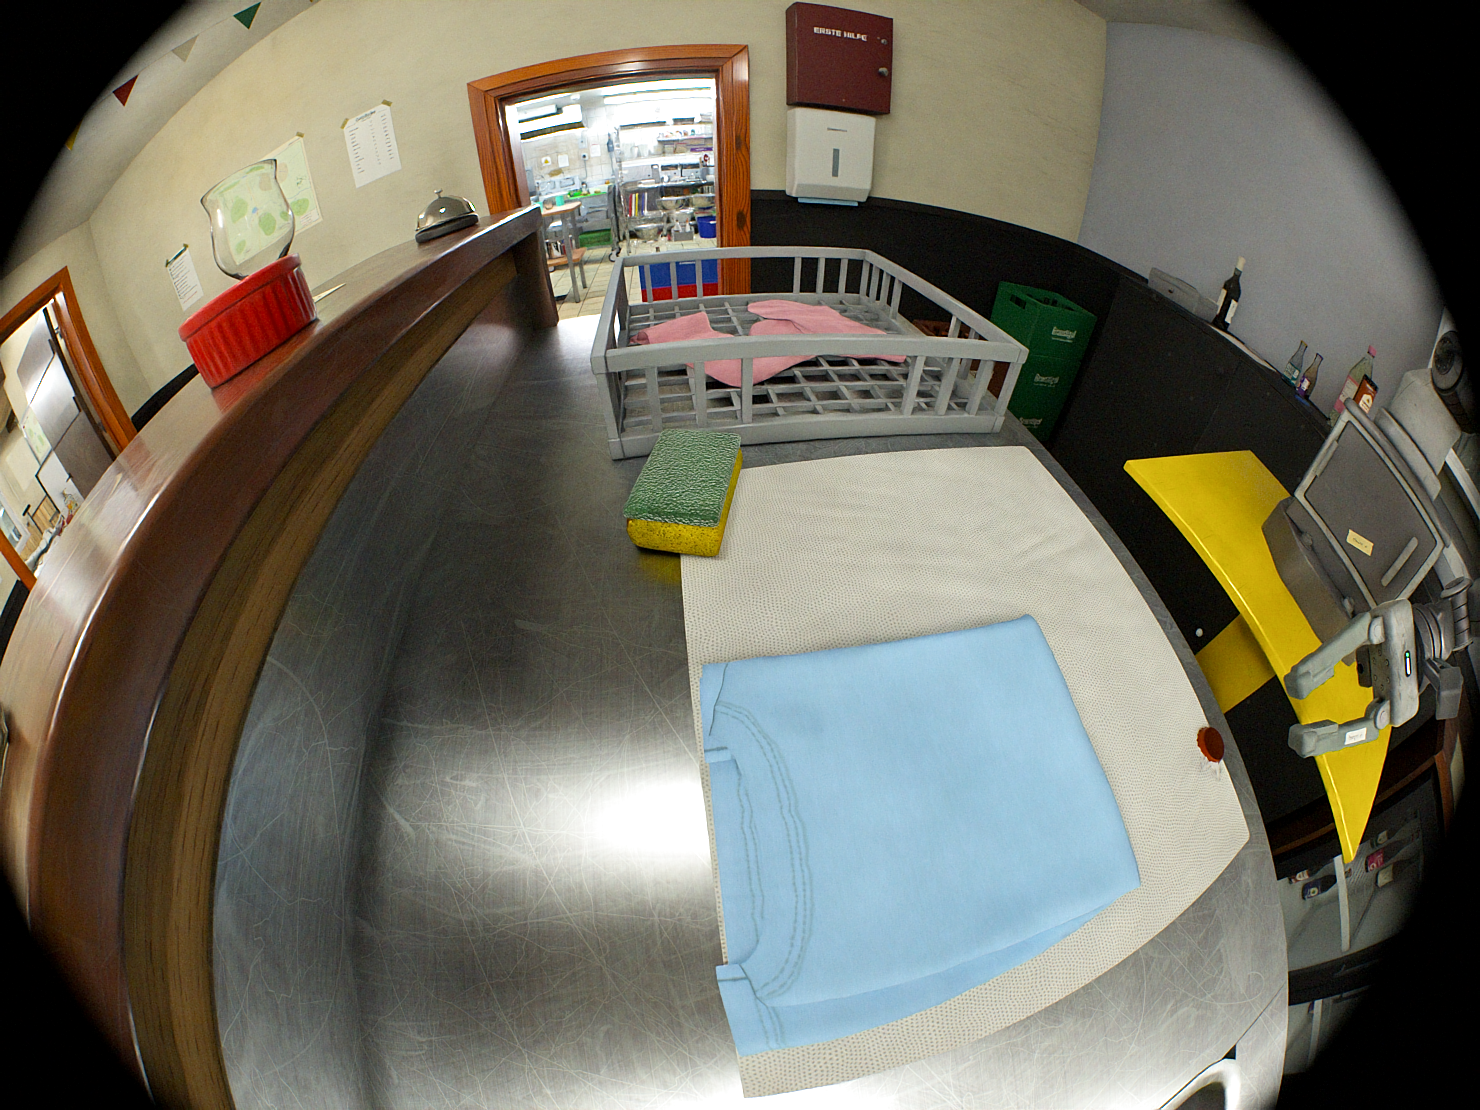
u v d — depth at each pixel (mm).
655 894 179
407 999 128
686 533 293
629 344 528
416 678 253
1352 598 151
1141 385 1083
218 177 592
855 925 159
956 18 671
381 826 190
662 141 4867
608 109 4337
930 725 218
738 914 170
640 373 483
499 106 914
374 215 1070
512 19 644
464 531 339
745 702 234
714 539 293
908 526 325
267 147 636
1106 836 159
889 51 785
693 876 184
